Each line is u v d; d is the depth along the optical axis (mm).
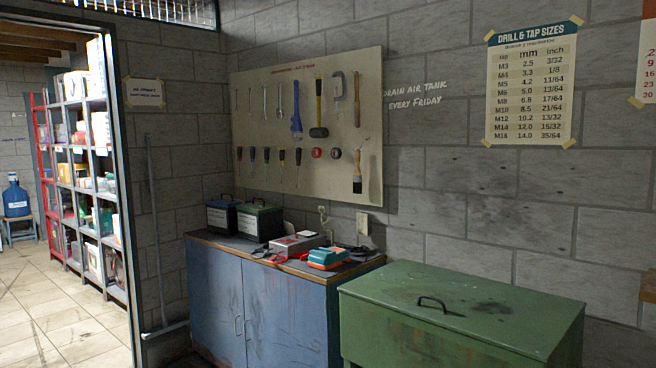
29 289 3951
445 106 1721
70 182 4104
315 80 2104
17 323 3253
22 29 3914
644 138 1283
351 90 2008
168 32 2457
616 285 1381
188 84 2575
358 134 2011
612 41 1308
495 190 1619
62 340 2964
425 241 1868
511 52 1515
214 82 2708
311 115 2219
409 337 1376
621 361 1398
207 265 2380
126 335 3005
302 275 1798
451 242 1777
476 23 1592
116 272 3568
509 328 1235
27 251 5225
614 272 1380
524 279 1583
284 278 1896
